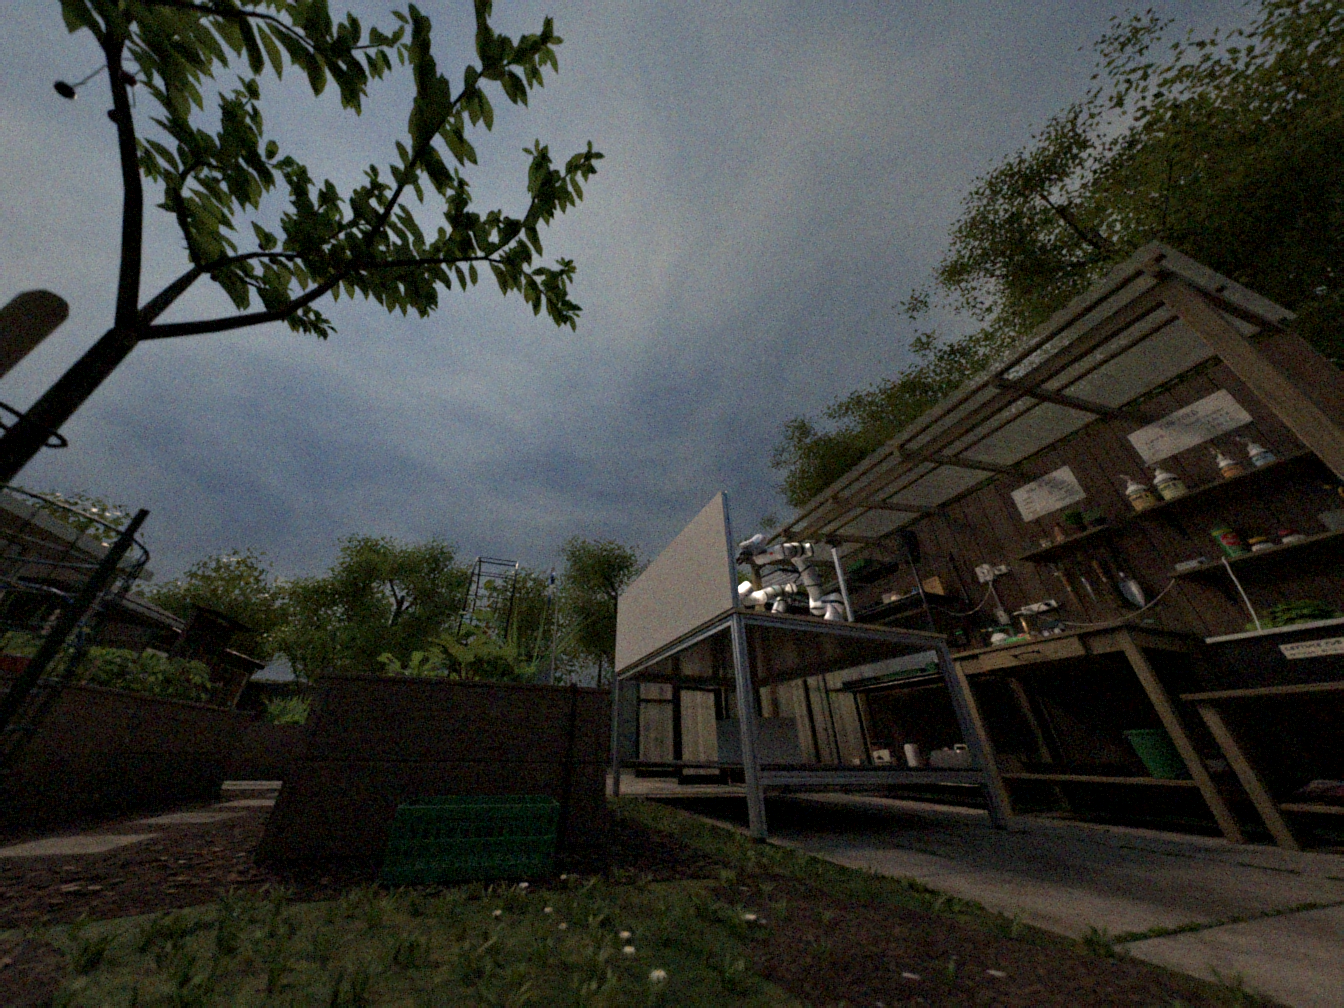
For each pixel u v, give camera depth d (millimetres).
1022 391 2162
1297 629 1604
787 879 1053
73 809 1813
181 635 5755
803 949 674
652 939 703
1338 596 1791
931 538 3608
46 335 627
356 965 605
